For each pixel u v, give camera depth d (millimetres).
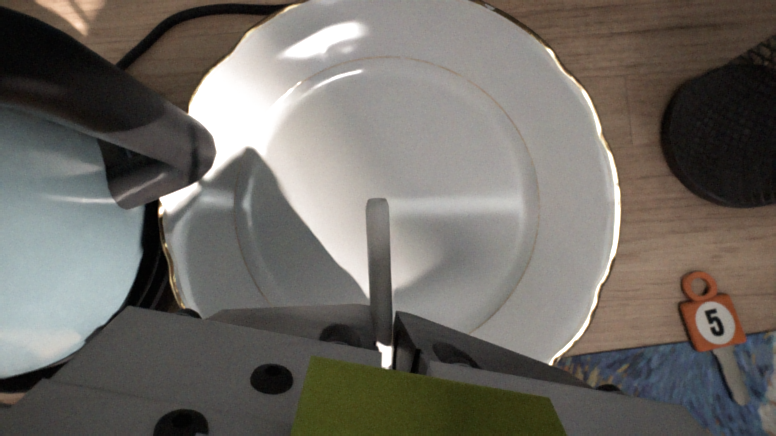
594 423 72
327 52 288
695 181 273
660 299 277
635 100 290
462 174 286
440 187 286
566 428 69
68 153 216
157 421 56
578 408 74
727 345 266
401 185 287
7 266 182
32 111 127
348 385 53
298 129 293
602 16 296
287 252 285
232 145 284
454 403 53
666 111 288
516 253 280
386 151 289
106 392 59
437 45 285
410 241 283
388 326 133
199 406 61
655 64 291
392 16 282
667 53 292
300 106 294
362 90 294
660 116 288
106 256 233
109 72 141
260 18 309
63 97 126
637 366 272
